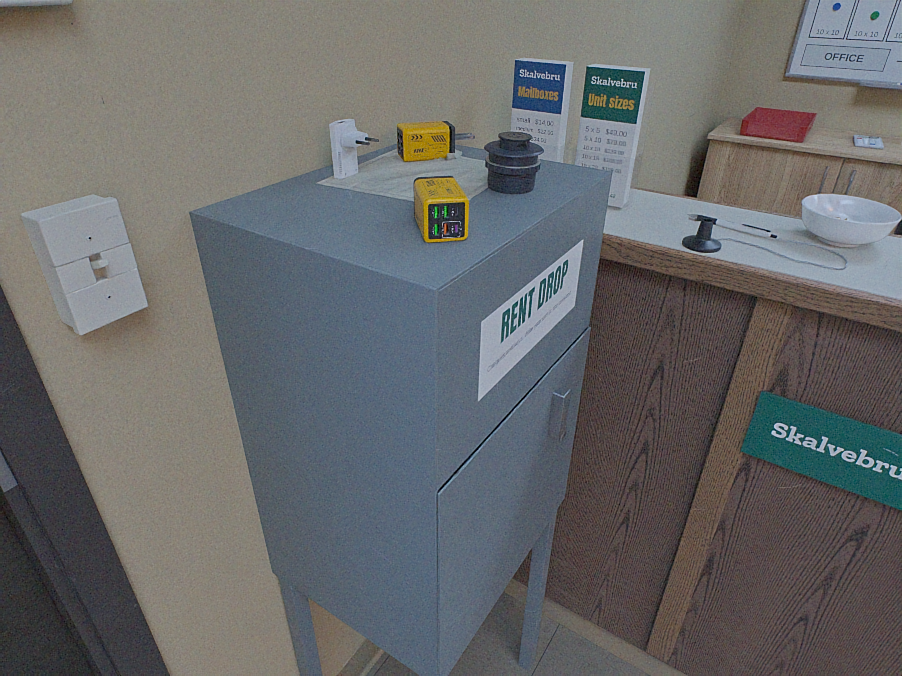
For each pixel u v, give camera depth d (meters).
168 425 0.713
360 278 0.541
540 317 0.726
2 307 0.516
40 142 0.512
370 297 0.544
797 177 2.482
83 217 0.524
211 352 0.735
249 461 0.838
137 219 0.605
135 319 0.636
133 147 0.580
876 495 0.863
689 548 1.108
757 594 1.082
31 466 0.579
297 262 0.582
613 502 1.180
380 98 0.855
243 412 0.784
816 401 0.871
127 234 0.601
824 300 0.778
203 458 0.776
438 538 0.658
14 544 0.646
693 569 1.125
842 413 0.857
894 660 0.984
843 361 0.826
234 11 0.626
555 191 0.720
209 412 0.761
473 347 0.592
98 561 0.676
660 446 1.059
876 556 0.923
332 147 0.733
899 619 0.947
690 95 2.367
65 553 0.638
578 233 0.753
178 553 0.788
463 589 0.777
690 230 0.937
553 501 1.049
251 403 0.760
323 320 0.599
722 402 0.955
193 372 0.721
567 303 0.797
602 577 1.294
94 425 0.633
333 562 0.829
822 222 0.863
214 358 0.742
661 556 1.171
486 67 1.064
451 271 0.525
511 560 0.932
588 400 1.104
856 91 2.594
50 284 0.544
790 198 2.530
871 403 0.829
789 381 0.880
